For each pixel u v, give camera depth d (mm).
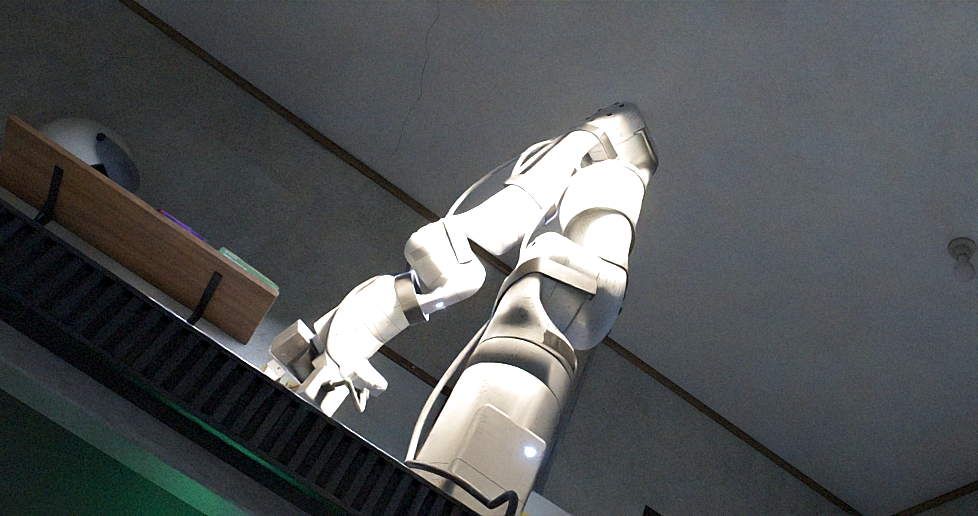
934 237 2535
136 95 2625
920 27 2151
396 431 2481
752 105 2426
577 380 3016
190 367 459
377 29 2614
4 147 2108
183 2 2755
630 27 2376
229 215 2578
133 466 477
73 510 651
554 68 2529
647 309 3060
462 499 576
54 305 434
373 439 2425
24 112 2376
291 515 486
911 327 2778
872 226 2572
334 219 2800
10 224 442
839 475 3353
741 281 2854
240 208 2615
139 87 2647
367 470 487
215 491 469
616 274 799
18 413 566
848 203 2544
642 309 3067
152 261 2238
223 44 2822
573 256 783
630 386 3150
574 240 930
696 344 3105
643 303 3046
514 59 2548
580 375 3038
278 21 2699
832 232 2626
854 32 2207
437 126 2792
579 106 2590
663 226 2797
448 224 1020
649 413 3127
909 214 2509
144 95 2642
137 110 2596
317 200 2804
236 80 2864
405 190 3017
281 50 2770
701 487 3066
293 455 466
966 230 2489
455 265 1011
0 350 441
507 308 726
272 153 2805
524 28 2471
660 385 3244
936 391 2926
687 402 3276
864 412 3089
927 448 3119
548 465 2688
